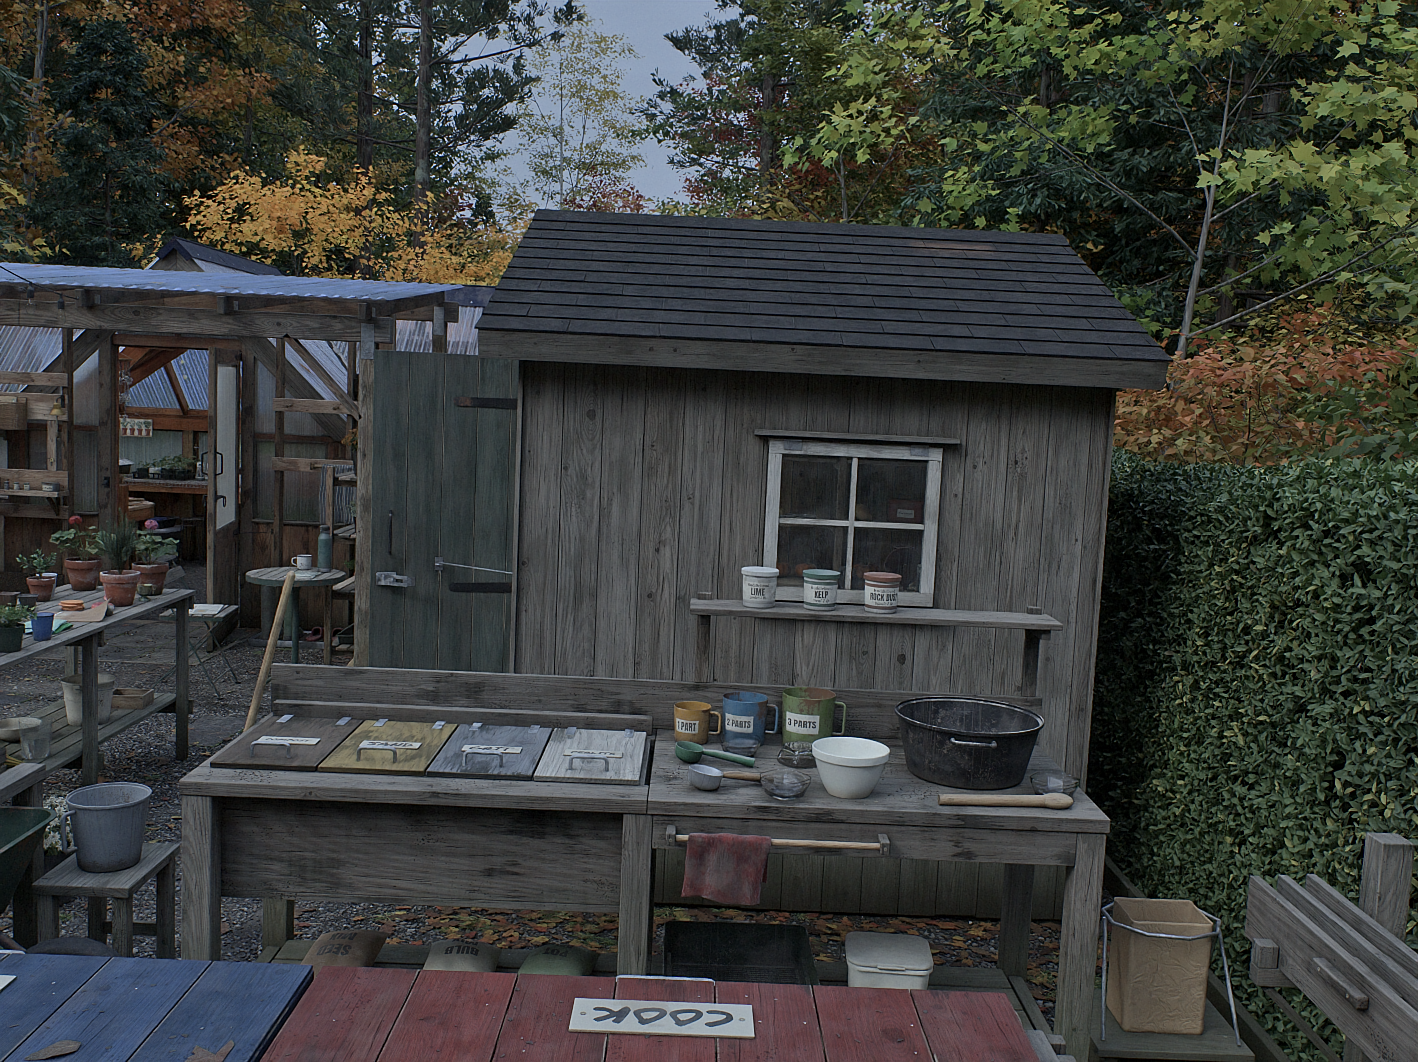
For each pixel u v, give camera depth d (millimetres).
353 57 28688
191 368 11803
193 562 12191
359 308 6752
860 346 4133
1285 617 3891
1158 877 4580
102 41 23097
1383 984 2323
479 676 3609
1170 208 20676
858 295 4630
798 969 3537
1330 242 12771
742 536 4372
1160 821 4697
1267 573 3890
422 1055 1560
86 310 6864
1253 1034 3597
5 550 9061
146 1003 1656
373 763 3122
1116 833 5166
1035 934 4433
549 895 3111
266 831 3088
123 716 5573
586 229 5252
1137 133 21996
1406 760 3116
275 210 21364
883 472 6839
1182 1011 3292
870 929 4399
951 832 3013
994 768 3169
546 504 4353
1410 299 13102
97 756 5071
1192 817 4515
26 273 7427
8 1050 1527
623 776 3111
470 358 4862
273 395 8998
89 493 9056
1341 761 3495
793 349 4142
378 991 1718
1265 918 2765
